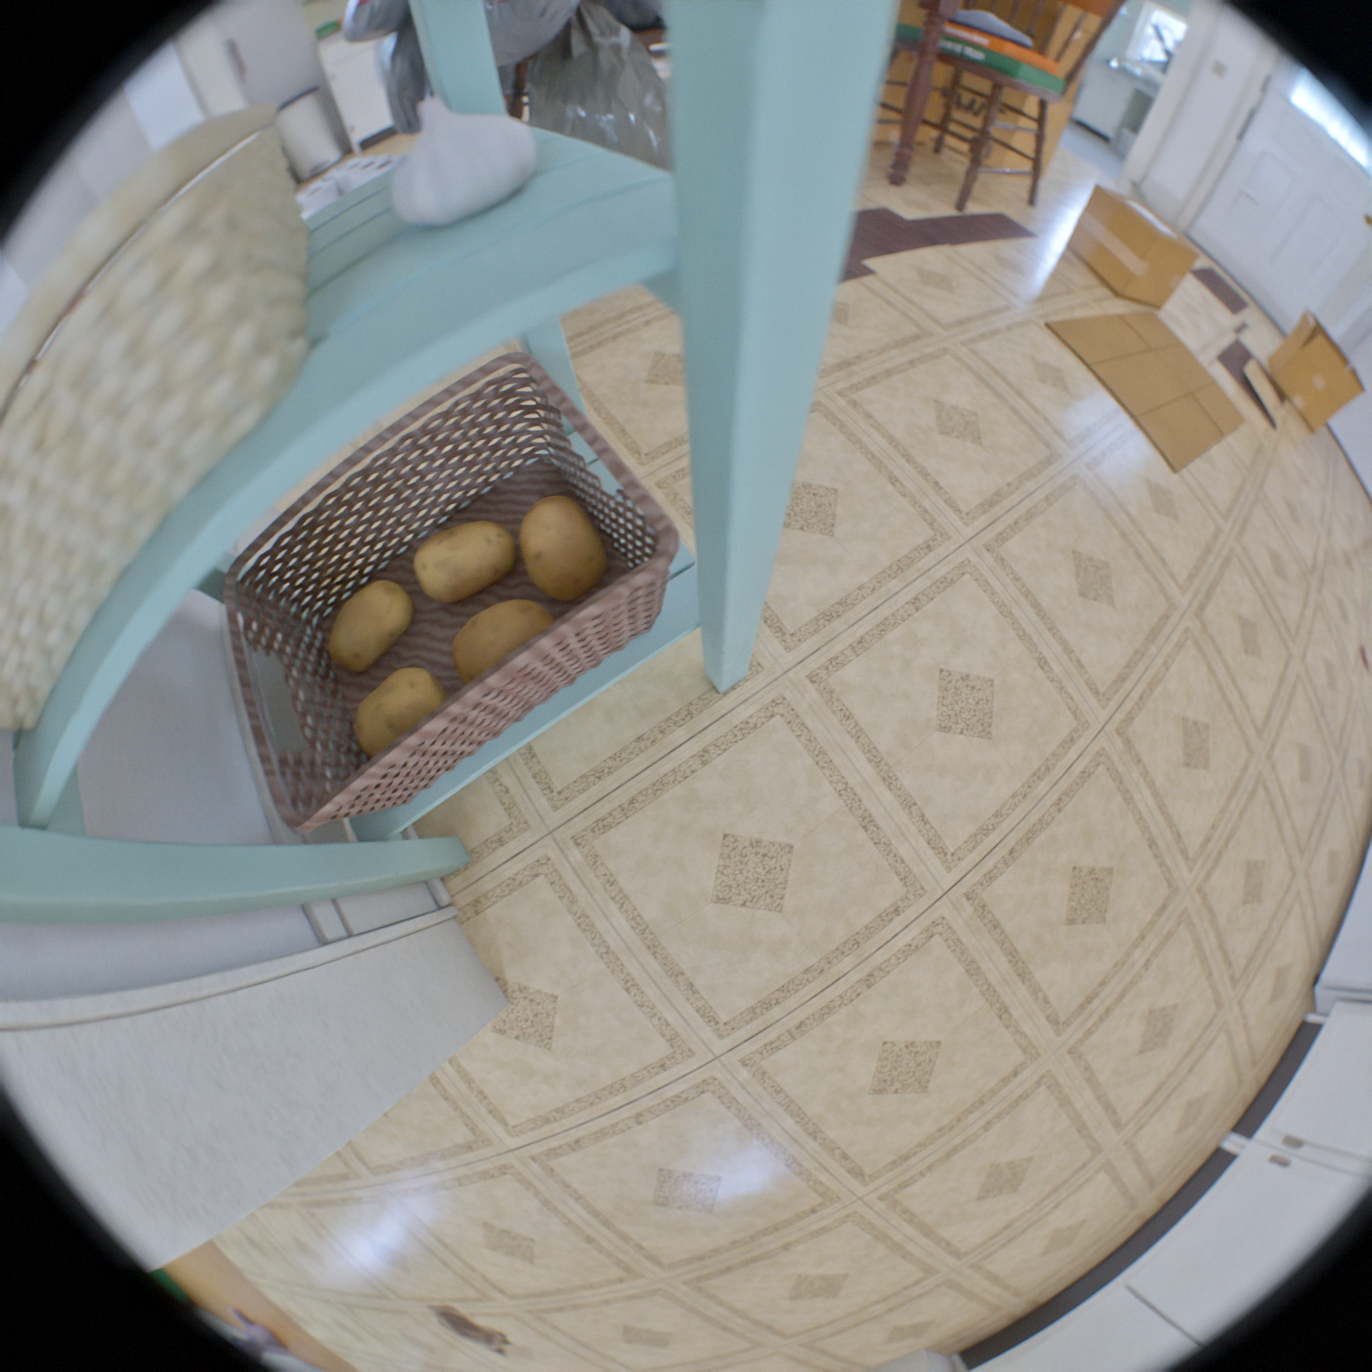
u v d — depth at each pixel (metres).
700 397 0.162
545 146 0.141
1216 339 0.867
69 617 0.068
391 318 0.103
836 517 0.606
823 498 0.613
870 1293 0.307
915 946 0.474
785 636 0.564
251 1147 0.092
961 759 0.529
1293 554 0.643
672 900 0.487
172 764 0.223
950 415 0.662
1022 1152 0.381
